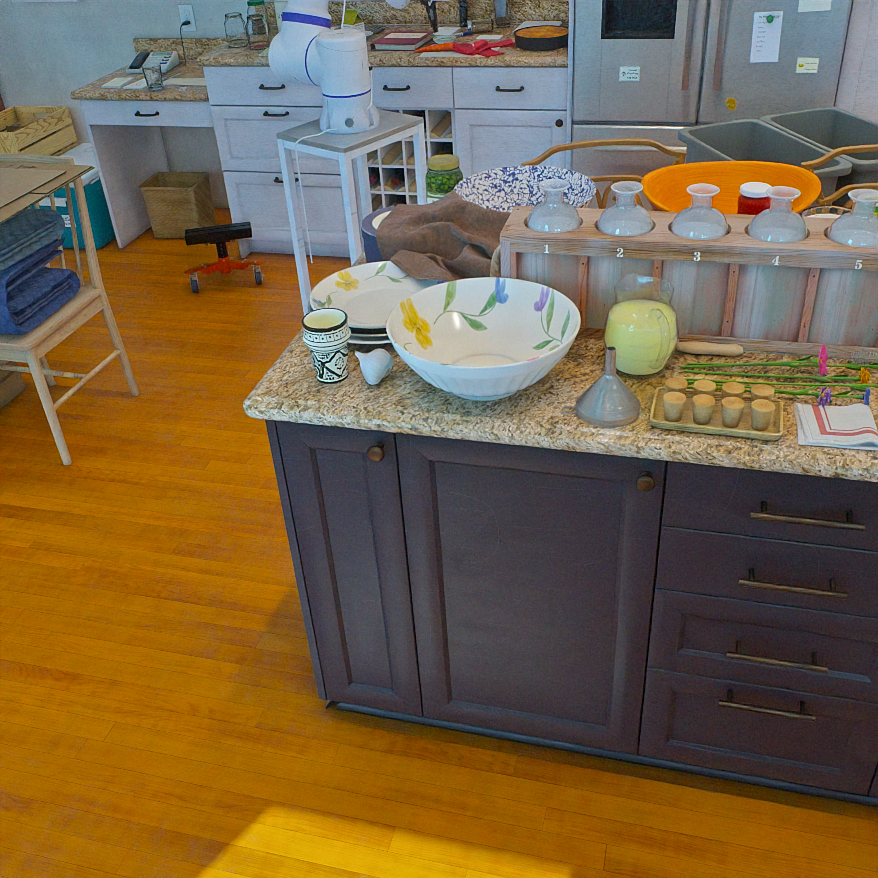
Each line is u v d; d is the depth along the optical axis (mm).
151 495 2949
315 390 1640
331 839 1934
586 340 1731
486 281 1700
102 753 2146
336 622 1941
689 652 1735
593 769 2035
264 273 4304
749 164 2083
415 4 4178
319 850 1915
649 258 1619
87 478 3046
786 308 1617
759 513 1475
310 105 3929
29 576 2665
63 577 2653
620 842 1891
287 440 1693
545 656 1846
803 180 1971
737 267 1595
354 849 1913
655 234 1624
